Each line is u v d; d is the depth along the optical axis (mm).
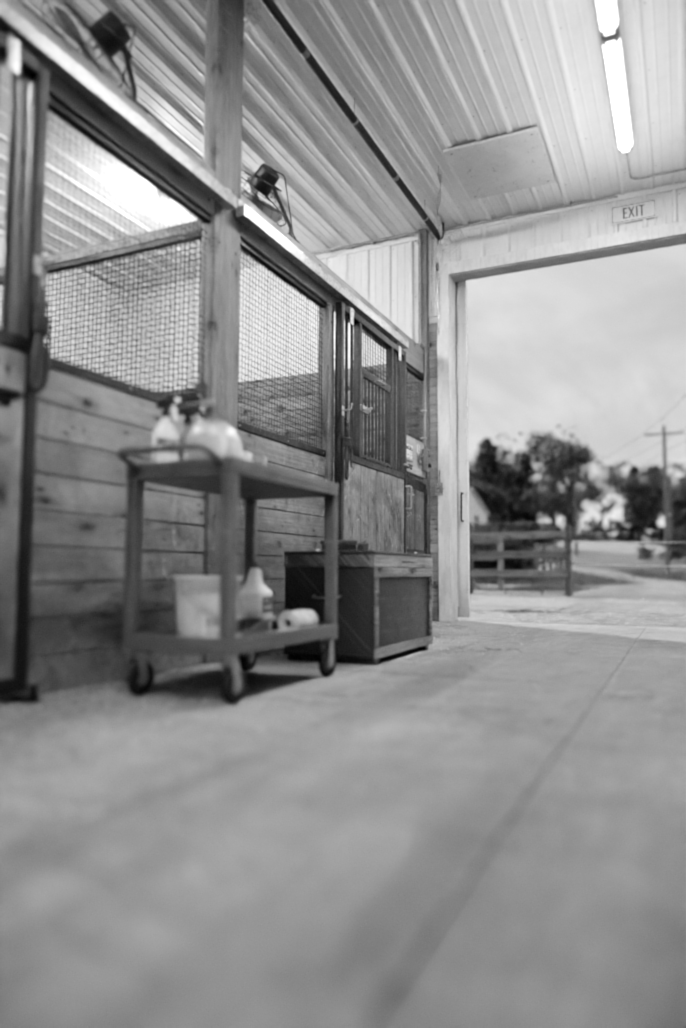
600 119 5198
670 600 11946
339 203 6405
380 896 1015
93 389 2930
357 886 1047
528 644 4563
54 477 2735
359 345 5173
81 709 2365
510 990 789
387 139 5453
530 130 5266
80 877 1073
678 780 1590
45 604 2680
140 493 2656
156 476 2598
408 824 1305
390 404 5691
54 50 2665
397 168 5812
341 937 901
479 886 1049
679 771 1662
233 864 1123
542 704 2495
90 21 4295
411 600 4003
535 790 1512
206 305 3687
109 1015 741
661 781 1582
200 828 1279
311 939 896
